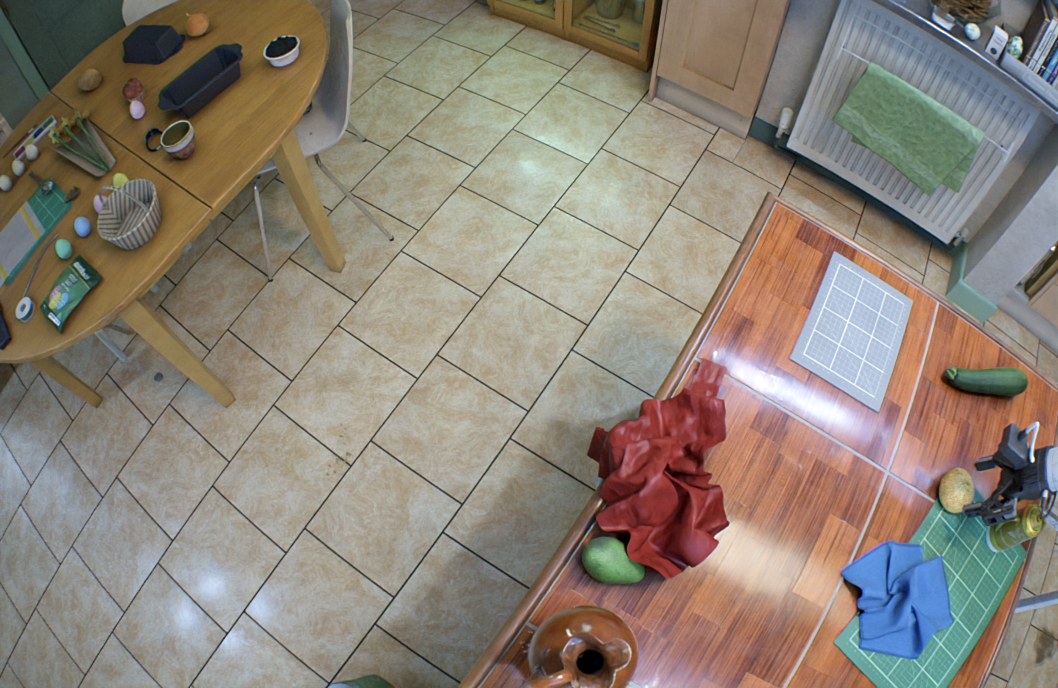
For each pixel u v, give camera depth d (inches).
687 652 28.83
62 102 61.46
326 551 65.37
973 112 57.40
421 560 65.03
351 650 60.22
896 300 37.70
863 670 27.17
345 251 83.21
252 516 67.08
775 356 36.30
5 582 60.48
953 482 30.54
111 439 71.25
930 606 28.30
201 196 51.54
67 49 79.75
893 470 32.59
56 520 65.59
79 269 47.14
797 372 35.78
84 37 81.73
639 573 29.71
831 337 36.62
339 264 80.25
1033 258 61.52
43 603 59.84
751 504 32.34
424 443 71.06
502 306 78.75
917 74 59.52
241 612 61.77
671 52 84.05
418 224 84.80
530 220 84.63
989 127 57.01
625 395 73.08
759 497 32.49
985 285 71.22
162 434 71.67
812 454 33.42
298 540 65.90
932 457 32.72
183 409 73.23
